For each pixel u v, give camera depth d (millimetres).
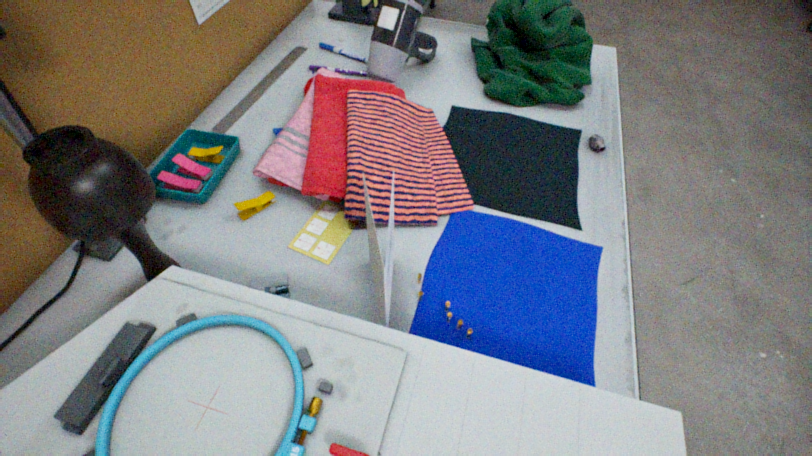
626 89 2383
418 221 623
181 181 652
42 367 389
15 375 477
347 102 711
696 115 2243
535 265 587
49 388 378
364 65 908
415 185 653
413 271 578
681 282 1576
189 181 654
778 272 1615
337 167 637
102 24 563
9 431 355
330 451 331
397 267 582
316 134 673
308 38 975
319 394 374
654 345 1415
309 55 928
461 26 1030
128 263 576
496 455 352
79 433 346
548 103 835
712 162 2007
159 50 664
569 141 759
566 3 805
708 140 2112
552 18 779
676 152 2047
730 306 1516
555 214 647
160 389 374
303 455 340
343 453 330
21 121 445
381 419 362
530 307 546
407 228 626
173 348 398
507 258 594
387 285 435
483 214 644
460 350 409
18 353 493
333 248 597
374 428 358
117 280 558
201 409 364
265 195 645
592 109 826
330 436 353
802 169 1991
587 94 858
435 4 2952
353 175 619
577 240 617
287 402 369
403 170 662
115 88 604
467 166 711
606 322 536
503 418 371
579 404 380
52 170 361
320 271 575
